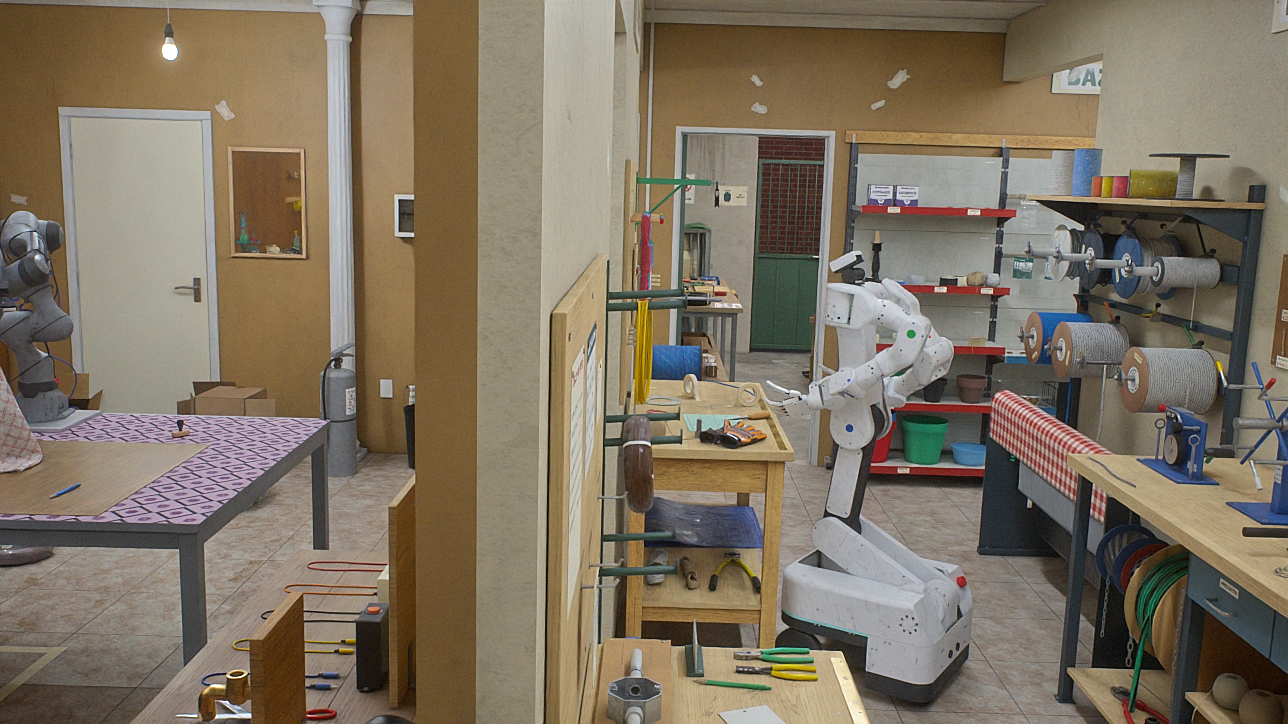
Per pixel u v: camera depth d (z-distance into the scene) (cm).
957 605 401.8
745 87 671.5
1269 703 278.7
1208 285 396.9
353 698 195.6
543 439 113.2
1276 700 279.6
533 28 102.3
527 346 107.1
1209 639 302.1
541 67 102.9
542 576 116.5
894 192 652.8
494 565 110.7
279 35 668.1
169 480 336.1
